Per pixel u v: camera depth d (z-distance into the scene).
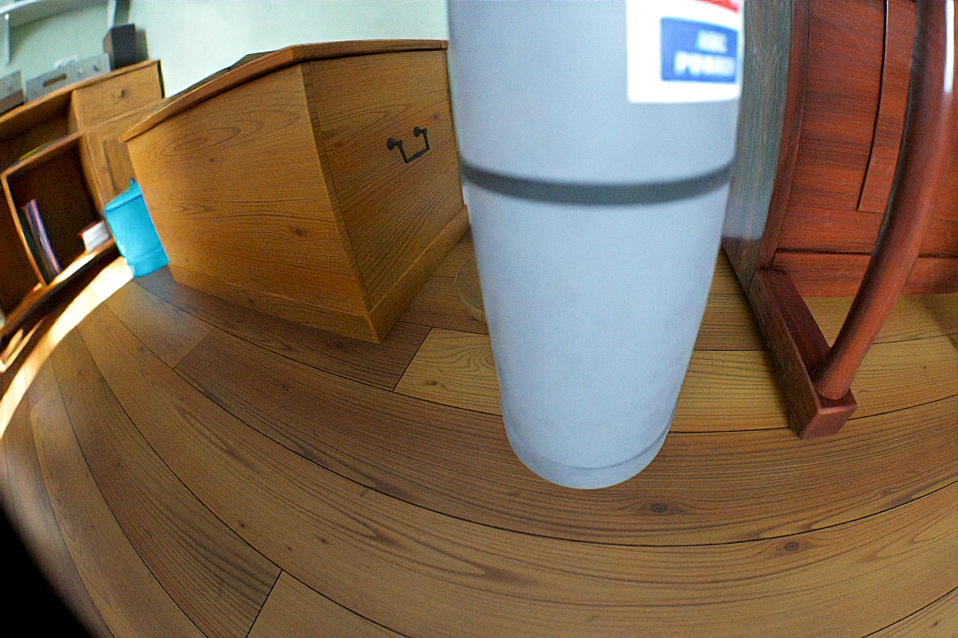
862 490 0.226
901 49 0.293
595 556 0.249
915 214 0.178
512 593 0.218
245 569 0.183
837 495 0.236
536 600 0.211
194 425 0.337
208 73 0.876
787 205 0.458
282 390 0.432
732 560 0.216
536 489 0.323
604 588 0.217
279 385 0.440
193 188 0.499
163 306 0.599
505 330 0.254
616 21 0.133
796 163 0.427
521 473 0.342
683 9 0.132
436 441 0.380
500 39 0.154
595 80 0.147
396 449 0.366
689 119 0.158
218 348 0.496
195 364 0.450
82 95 0.535
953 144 0.141
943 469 0.184
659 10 0.131
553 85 0.153
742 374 0.431
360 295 0.501
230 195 0.476
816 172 0.424
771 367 0.430
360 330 0.529
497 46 0.157
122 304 0.587
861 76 0.340
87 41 0.601
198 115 0.413
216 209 0.505
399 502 0.303
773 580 0.182
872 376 0.362
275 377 0.454
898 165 0.190
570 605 0.205
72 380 0.300
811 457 0.291
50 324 0.423
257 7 0.737
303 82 0.355
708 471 0.315
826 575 0.161
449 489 0.323
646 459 0.319
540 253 0.198
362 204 0.499
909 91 0.163
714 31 0.143
